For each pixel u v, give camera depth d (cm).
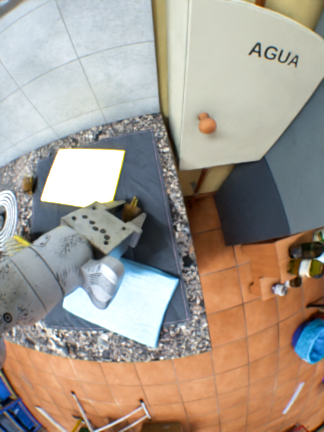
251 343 95.2
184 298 29.7
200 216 123.2
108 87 30.0
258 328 98.4
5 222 35.1
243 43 13.3
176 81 25.1
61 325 28.2
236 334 98.7
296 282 72.9
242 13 8.7
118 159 37.0
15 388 68.0
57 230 16.5
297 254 60.0
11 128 29.2
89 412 73.0
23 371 82.4
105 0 10.6
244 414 67.3
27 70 17.8
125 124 40.7
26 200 36.4
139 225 27.9
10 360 84.6
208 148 39.6
